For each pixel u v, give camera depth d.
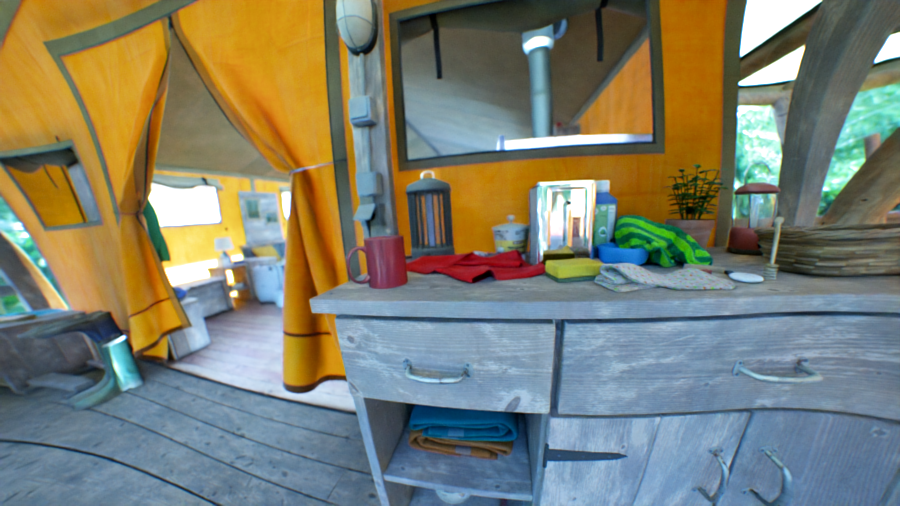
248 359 1.798
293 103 0.986
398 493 0.650
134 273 1.318
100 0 1.037
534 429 0.534
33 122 1.348
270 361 1.775
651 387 0.358
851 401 0.299
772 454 0.330
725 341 0.320
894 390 0.288
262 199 3.965
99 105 1.203
